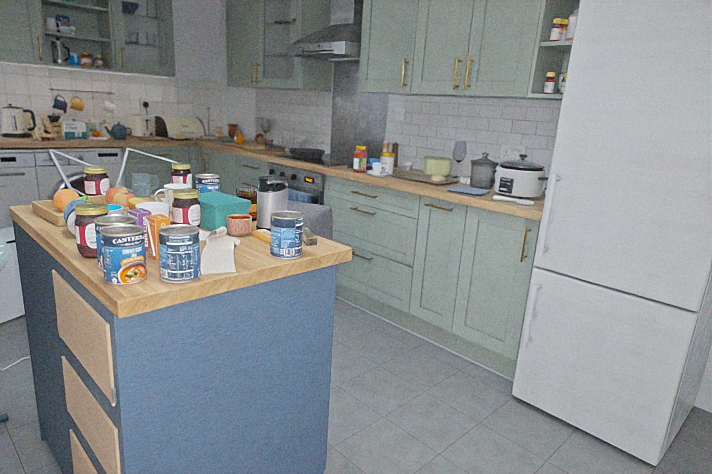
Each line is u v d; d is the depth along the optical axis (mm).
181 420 1169
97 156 3808
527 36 2327
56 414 1574
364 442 1940
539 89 2407
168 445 1160
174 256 1051
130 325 1022
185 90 4723
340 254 1381
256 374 1303
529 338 2137
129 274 1042
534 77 2343
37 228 1408
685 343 1722
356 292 3203
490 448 1953
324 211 2739
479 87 2546
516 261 2276
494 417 2152
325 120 3923
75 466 1443
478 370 2530
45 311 1466
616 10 1724
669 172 1679
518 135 2766
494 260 2359
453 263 2527
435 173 3003
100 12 3968
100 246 1110
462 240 2466
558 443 2011
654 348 1795
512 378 2450
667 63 1639
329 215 2806
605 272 1878
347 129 3756
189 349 1137
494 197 2308
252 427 1339
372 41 3036
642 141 1724
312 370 1458
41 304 1493
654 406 1826
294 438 1473
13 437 1861
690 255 1672
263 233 1436
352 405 2171
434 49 2719
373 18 3003
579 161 1886
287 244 1264
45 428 1825
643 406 1854
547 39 2343
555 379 2091
